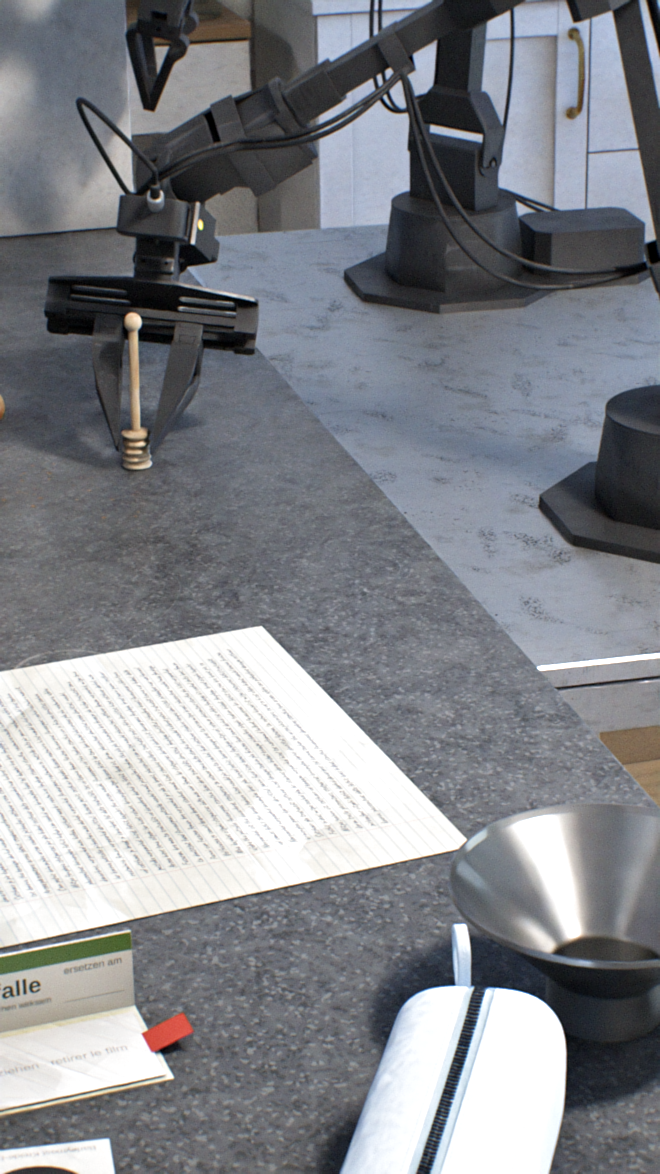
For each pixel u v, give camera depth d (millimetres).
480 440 2048
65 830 1267
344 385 2184
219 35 3962
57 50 2294
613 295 2430
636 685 1661
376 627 1498
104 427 1841
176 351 1743
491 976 1135
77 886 1214
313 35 3915
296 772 1323
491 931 1043
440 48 2405
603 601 1737
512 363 2236
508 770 1323
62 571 1586
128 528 1653
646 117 1758
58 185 2341
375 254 2579
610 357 2248
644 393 1895
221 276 2510
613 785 1306
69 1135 1026
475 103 2384
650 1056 1073
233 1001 1119
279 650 1467
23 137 2315
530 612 1721
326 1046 1084
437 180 2432
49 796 1301
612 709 1664
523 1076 946
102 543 1629
